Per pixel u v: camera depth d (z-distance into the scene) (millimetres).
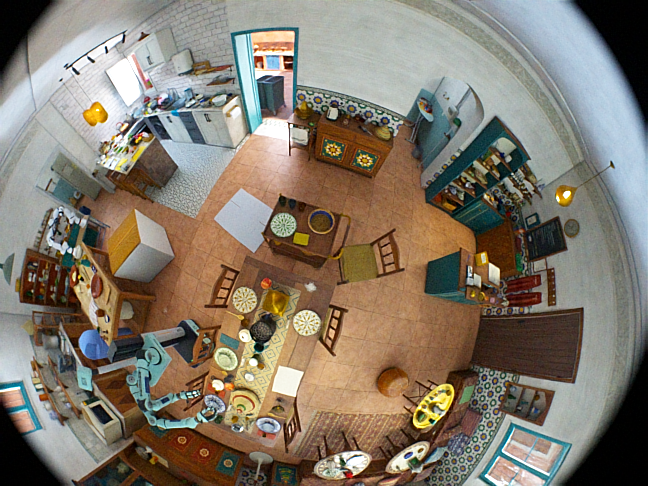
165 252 1883
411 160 3137
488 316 1920
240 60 1496
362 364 1870
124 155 1597
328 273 2251
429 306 2182
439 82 2216
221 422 887
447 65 847
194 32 853
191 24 705
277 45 3599
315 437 1378
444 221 2713
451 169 2072
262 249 2280
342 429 1453
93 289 950
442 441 913
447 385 1320
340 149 2393
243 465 937
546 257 964
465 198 2334
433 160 2617
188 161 2694
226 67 1478
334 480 736
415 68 1093
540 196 1115
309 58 1395
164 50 871
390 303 2173
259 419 959
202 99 1923
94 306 893
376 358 1904
